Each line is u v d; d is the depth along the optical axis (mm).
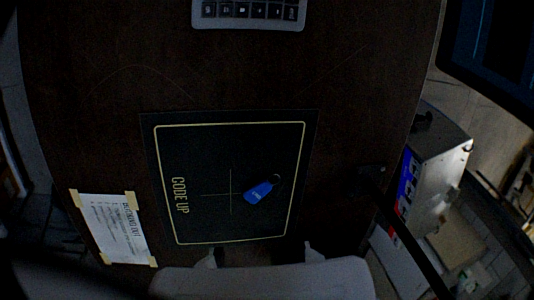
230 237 492
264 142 395
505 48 137
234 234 489
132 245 449
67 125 297
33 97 256
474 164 2301
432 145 682
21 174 1130
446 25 197
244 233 494
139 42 276
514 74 133
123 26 259
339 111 402
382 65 376
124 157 351
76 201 363
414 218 789
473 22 164
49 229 1414
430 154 653
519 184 2928
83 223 393
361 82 384
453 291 1727
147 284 534
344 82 377
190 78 320
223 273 216
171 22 276
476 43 167
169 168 378
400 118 442
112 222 407
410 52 375
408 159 712
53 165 318
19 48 211
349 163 466
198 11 267
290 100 372
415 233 858
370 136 445
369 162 478
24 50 217
